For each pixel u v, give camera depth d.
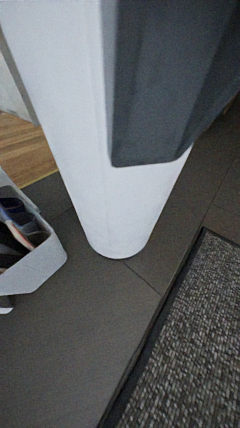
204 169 0.902
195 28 0.076
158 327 0.358
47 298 0.412
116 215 0.254
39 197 0.733
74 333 0.357
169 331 0.353
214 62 0.088
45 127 0.171
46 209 0.670
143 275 0.453
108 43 0.068
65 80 0.110
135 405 0.277
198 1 0.069
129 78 0.069
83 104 0.119
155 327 0.358
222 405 0.275
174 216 0.627
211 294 0.408
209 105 0.096
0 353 0.334
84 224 0.359
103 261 0.487
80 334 0.355
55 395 0.290
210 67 0.091
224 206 0.667
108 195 0.210
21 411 0.277
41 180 0.843
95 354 0.330
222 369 0.308
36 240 0.427
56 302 0.404
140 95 0.097
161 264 0.477
